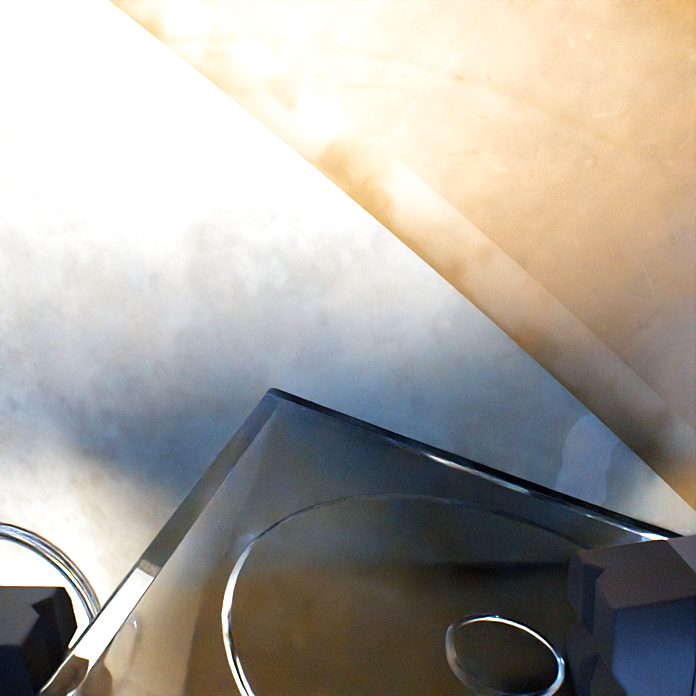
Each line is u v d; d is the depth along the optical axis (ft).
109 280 0.438
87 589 0.501
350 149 0.391
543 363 0.402
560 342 0.398
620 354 0.393
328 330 0.422
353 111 0.385
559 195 0.378
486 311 0.401
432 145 0.383
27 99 0.416
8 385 0.472
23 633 0.260
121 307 0.441
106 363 0.453
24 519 0.500
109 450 0.470
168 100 0.402
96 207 0.427
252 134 0.399
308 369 0.430
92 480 0.479
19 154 0.427
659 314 0.384
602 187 0.373
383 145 0.388
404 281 0.407
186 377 0.446
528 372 0.408
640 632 0.254
